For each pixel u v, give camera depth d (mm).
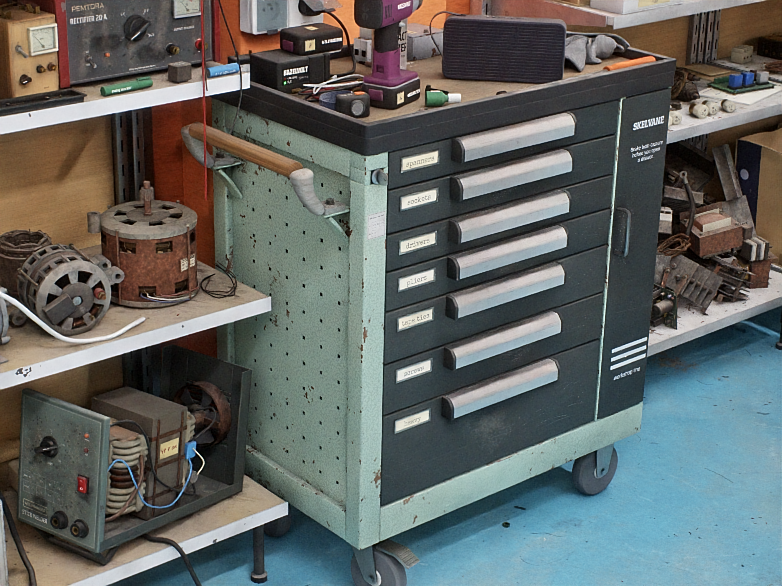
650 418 3812
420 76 3009
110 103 2646
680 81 3838
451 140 2770
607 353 3244
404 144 2692
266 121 2851
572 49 3071
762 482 3530
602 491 3478
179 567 3158
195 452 2963
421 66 3081
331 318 2859
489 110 2800
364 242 2709
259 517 3010
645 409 3857
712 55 4267
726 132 4440
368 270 2733
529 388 3076
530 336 3030
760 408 3875
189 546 2916
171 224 2835
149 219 2857
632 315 3259
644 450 3660
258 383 3101
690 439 3715
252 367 3105
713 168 4124
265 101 2830
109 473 2826
